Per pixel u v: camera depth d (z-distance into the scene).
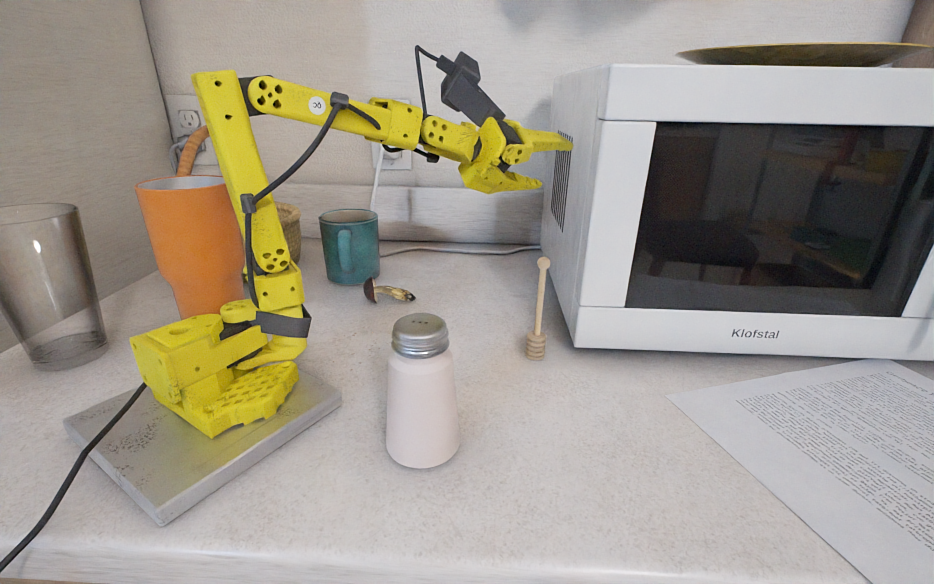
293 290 0.367
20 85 0.526
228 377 0.365
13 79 0.518
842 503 0.309
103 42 0.637
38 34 0.545
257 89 0.300
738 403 0.408
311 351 0.478
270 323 0.377
